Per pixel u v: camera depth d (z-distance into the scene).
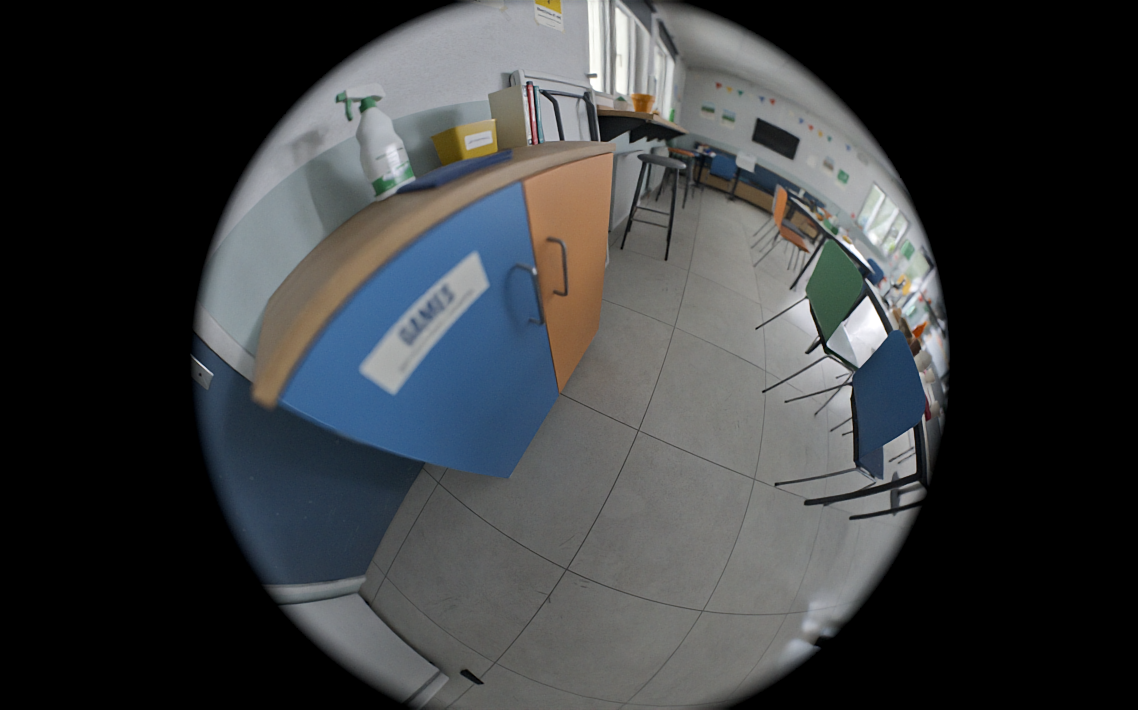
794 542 0.519
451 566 0.617
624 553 0.660
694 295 1.350
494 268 0.303
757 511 0.663
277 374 0.079
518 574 0.622
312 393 0.119
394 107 0.177
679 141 2.843
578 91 0.536
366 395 0.184
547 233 0.379
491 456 0.553
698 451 0.851
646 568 0.616
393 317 0.189
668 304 1.304
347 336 0.145
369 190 0.278
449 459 0.378
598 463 0.859
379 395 0.201
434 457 0.332
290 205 0.127
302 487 0.283
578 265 0.569
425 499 0.768
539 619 0.509
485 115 0.382
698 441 0.874
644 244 1.688
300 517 0.251
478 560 0.645
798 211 2.243
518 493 0.802
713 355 1.102
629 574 0.610
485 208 0.231
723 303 1.315
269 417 0.199
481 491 0.803
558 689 0.265
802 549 0.479
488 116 0.392
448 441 0.358
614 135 0.838
